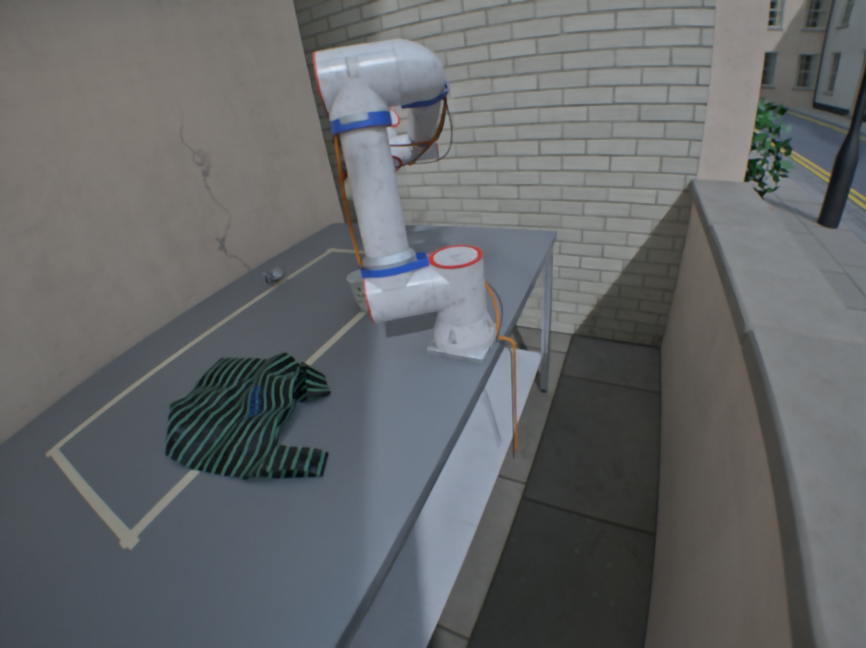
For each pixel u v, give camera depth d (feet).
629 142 5.197
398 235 2.412
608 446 5.169
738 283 2.616
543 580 3.806
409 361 2.889
